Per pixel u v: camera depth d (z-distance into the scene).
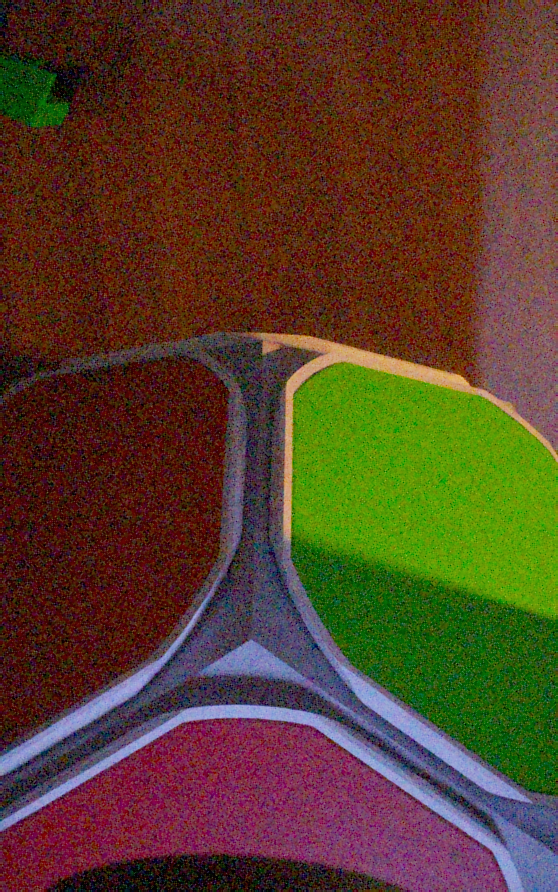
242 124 0.143
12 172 0.143
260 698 0.087
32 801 0.087
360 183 0.145
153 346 0.114
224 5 0.139
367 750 0.087
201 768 0.087
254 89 0.142
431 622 0.095
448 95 0.142
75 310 0.148
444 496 0.106
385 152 0.144
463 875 0.090
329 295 0.148
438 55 0.141
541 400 0.152
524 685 0.098
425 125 0.143
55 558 0.099
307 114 0.143
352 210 0.146
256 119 0.143
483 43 0.141
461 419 0.114
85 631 0.092
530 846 0.091
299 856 0.089
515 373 0.151
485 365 0.151
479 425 0.115
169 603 0.090
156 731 0.086
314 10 0.140
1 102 0.099
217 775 0.087
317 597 0.090
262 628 0.088
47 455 0.108
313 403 0.102
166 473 0.099
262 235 0.146
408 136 0.144
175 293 0.148
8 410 0.116
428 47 0.141
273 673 0.087
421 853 0.089
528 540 0.109
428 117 0.143
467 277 0.148
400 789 0.088
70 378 0.114
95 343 0.149
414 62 0.141
